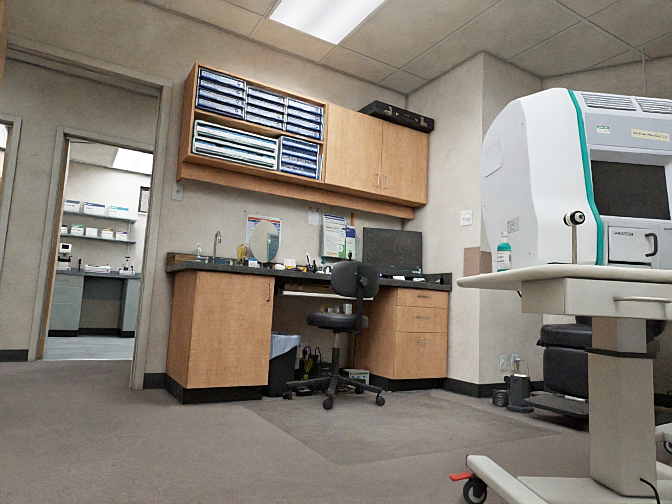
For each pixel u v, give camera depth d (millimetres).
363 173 3552
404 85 4095
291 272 2838
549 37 3299
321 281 3196
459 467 1746
